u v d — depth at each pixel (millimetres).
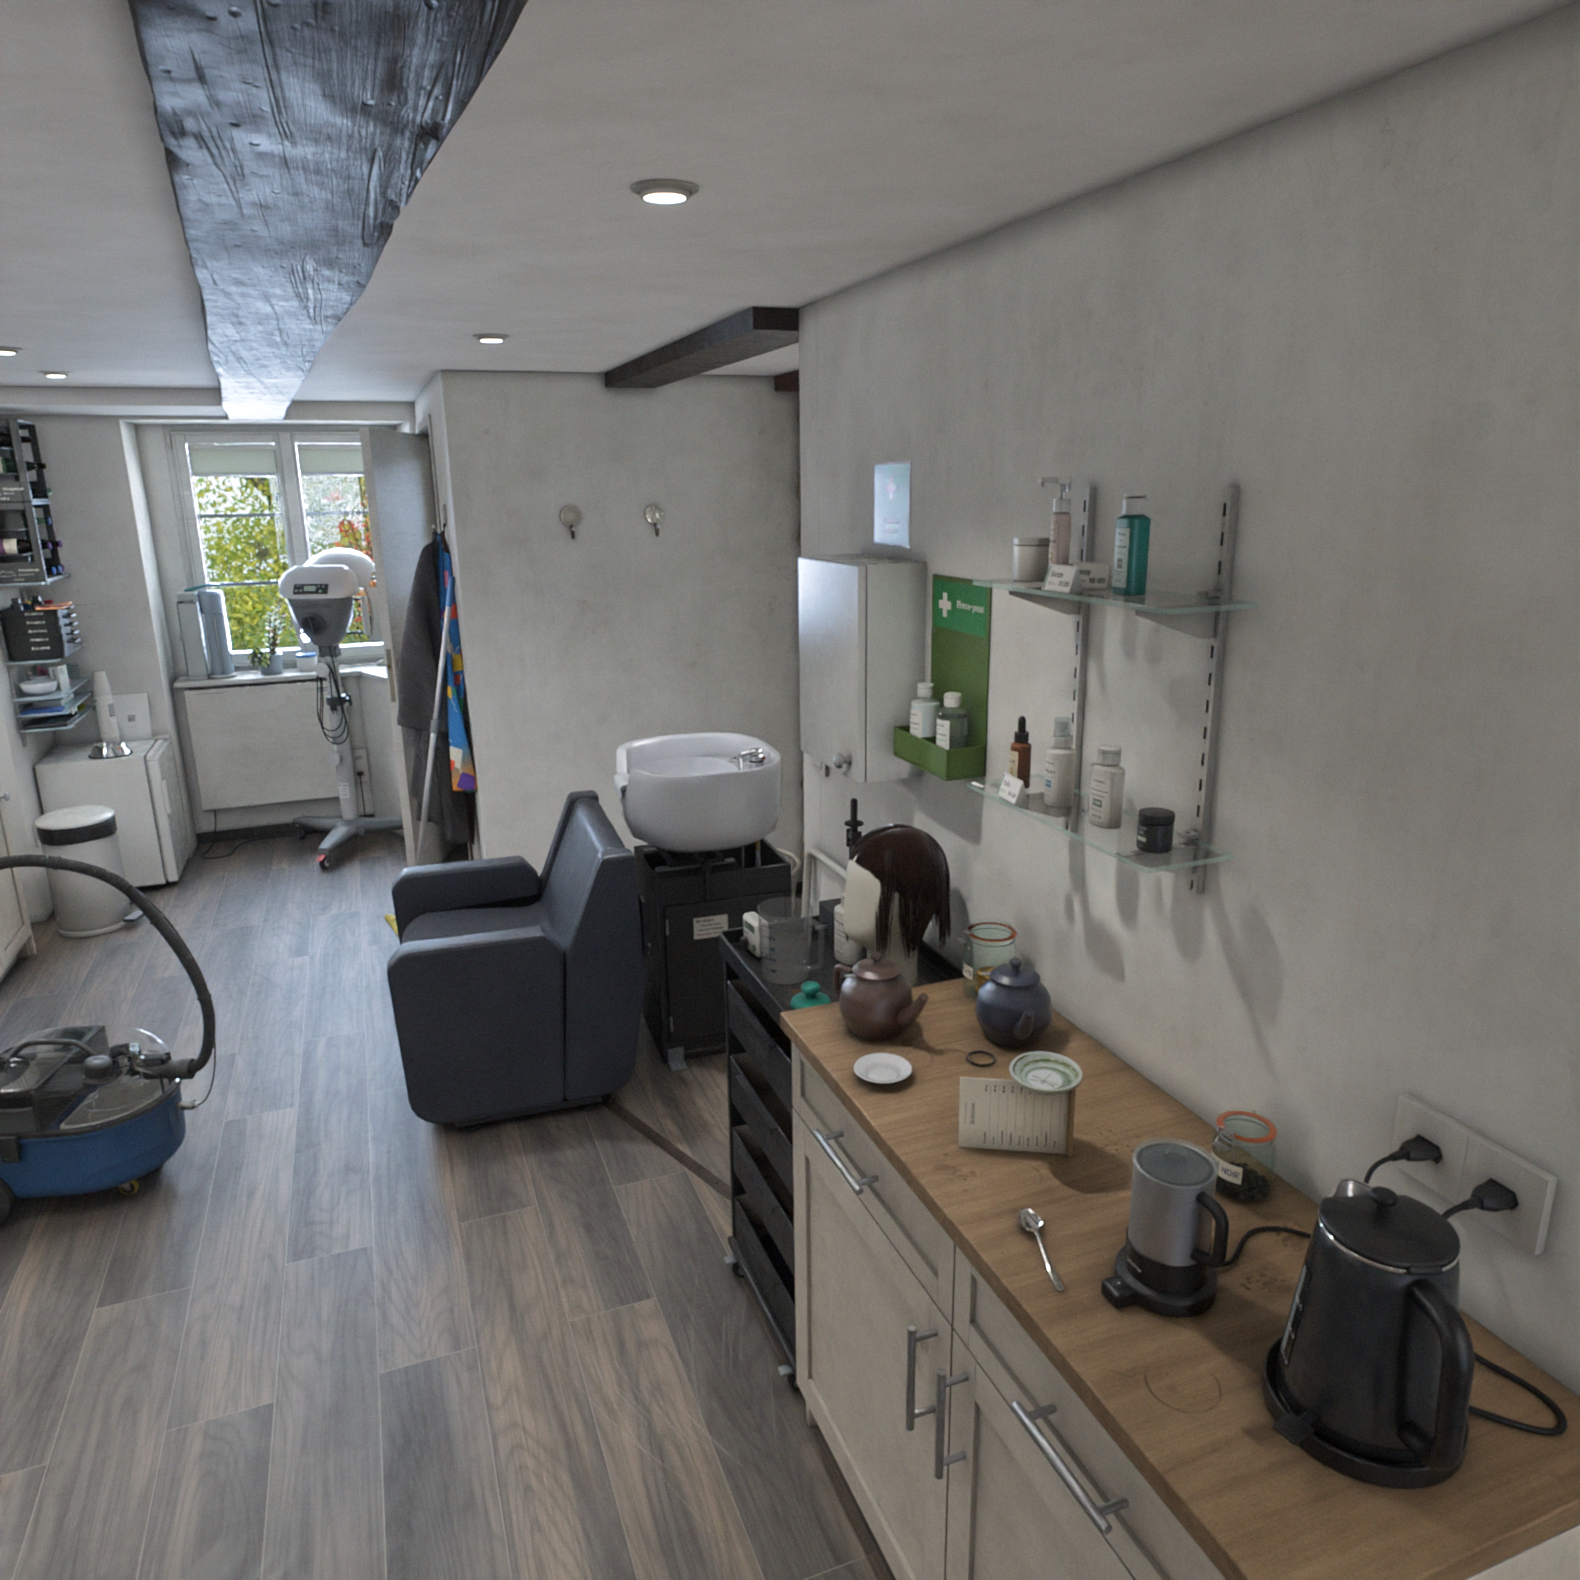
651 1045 3693
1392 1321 1007
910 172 1503
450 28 782
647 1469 2108
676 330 3040
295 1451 2158
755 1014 2479
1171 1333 1213
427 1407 2257
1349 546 1272
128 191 1540
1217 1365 1168
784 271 2203
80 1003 4056
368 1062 3611
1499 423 1092
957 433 2051
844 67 1116
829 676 2356
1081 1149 1546
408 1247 2731
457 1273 2639
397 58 834
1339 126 1224
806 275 2250
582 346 3366
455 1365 2363
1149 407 1559
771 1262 2359
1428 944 1231
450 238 1864
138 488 5349
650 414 4279
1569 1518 1008
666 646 4525
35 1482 2099
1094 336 1654
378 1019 3901
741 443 4433
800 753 4858
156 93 907
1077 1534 1238
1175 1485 1030
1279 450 1352
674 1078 3487
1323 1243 1053
